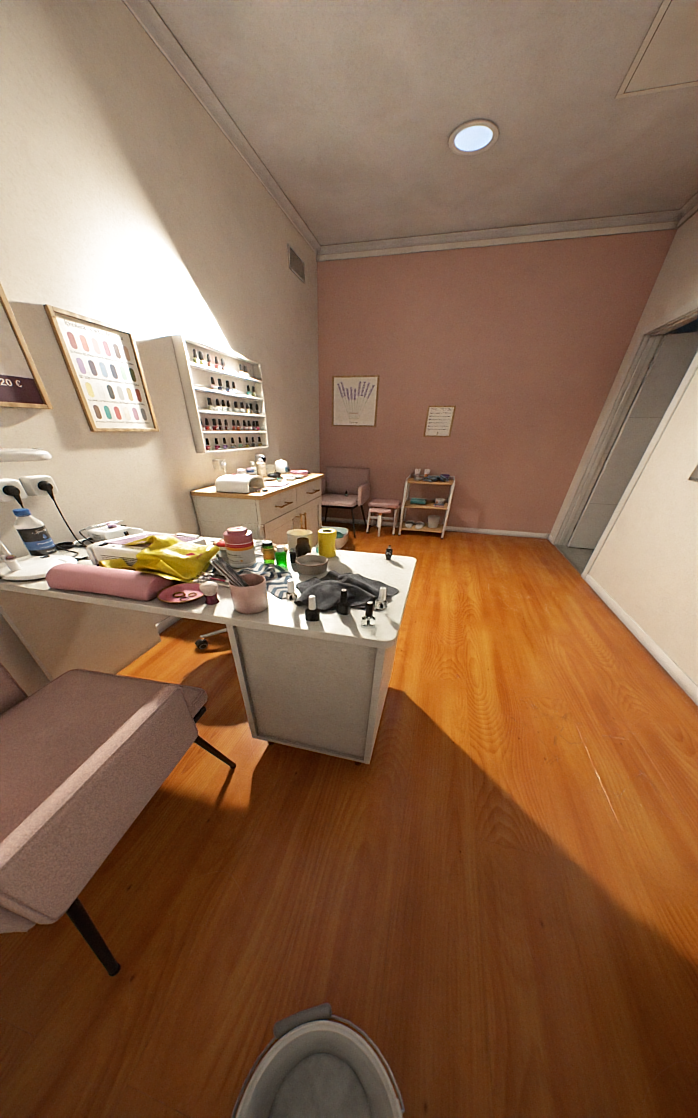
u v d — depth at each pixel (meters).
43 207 1.013
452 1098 0.560
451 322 2.753
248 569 0.969
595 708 1.360
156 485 1.609
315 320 2.919
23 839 0.447
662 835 0.933
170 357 1.551
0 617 1.102
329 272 2.762
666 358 2.375
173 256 1.468
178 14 1.177
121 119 1.172
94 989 0.662
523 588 2.393
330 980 0.678
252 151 1.747
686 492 1.686
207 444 1.848
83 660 1.336
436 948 0.722
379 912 0.775
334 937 0.735
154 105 1.271
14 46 0.894
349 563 1.097
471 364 2.873
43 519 1.170
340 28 1.210
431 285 2.658
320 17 1.178
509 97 1.448
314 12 1.164
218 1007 0.644
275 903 0.786
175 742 0.725
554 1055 0.601
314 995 0.660
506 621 1.973
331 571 0.980
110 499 1.396
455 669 1.568
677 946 0.731
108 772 0.557
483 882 0.829
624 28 1.195
